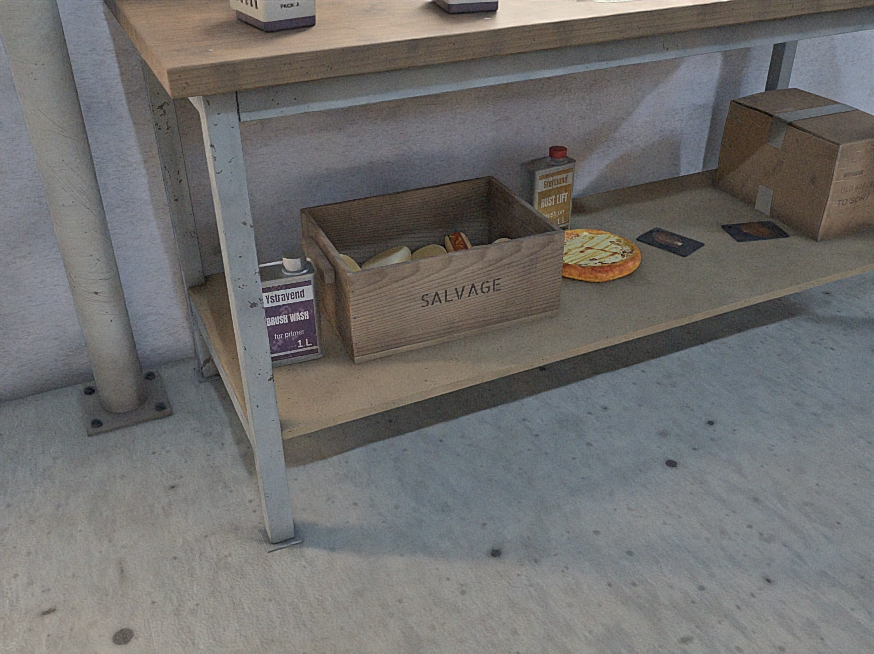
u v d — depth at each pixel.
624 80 2.025
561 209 1.834
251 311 1.171
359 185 1.854
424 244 1.723
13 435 1.648
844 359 1.848
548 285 1.539
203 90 0.968
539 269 1.513
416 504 1.479
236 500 1.491
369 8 1.198
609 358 1.858
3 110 1.485
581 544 1.397
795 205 1.867
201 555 1.383
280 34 1.070
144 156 1.627
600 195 2.056
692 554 1.377
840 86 2.347
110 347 1.608
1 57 1.446
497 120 1.926
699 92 2.141
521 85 1.910
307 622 1.269
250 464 1.571
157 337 1.819
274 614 1.282
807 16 1.355
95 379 1.671
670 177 2.236
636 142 2.130
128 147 1.606
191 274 1.675
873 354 1.863
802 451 1.590
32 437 1.643
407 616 1.277
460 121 1.886
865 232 1.871
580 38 1.149
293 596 1.310
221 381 1.796
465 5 1.157
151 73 1.466
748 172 1.980
